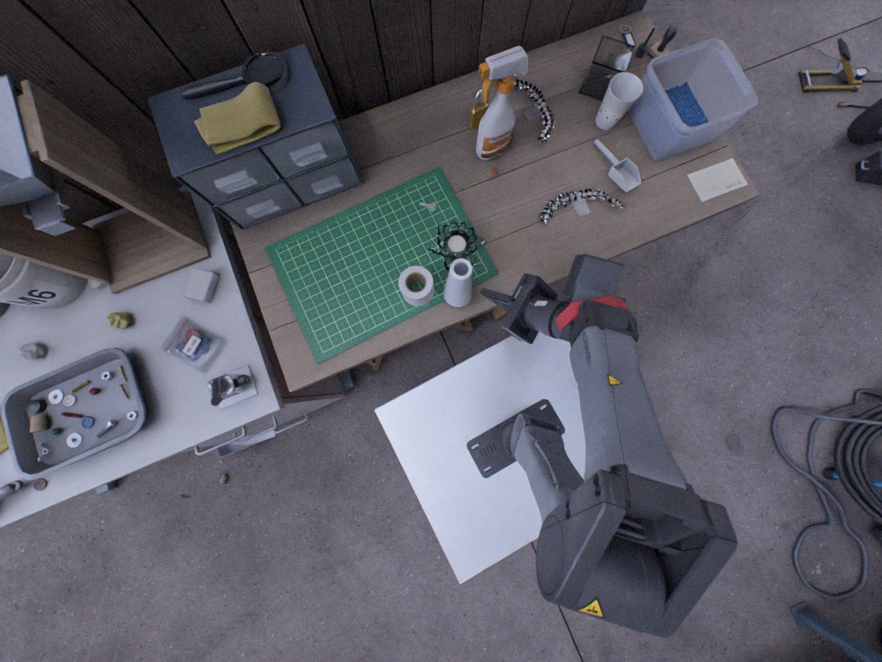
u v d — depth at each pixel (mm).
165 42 543
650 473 221
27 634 1272
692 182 753
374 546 1326
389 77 742
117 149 582
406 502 1353
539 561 266
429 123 775
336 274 712
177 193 711
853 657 1124
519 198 745
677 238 1542
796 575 1316
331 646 1270
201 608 1288
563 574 223
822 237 1546
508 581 1308
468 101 785
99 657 1260
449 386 637
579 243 729
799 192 1582
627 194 748
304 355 687
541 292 545
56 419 680
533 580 1309
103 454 673
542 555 264
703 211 742
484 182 751
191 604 1290
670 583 233
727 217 1560
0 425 676
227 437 1025
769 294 1501
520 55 545
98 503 1347
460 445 620
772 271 1518
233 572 1309
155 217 607
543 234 732
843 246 1539
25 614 1282
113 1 468
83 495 1352
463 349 1455
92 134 538
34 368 700
